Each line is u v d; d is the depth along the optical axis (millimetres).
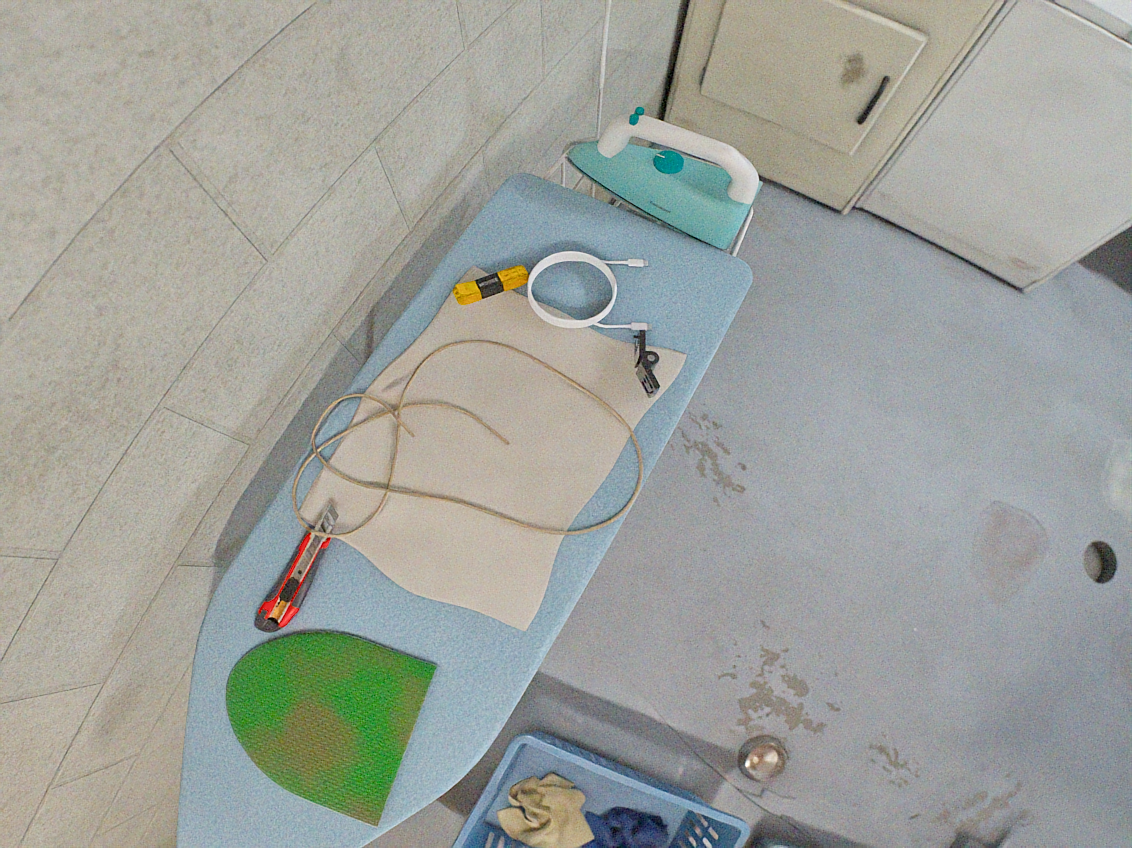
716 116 1671
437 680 610
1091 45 964
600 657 1435
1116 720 1367
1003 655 1431
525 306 735
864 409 1630
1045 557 1509
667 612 1469
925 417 1626
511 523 660
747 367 1660
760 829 1309
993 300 1747
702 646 1445
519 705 1399
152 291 471
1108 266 1808
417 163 753
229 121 446
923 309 1728
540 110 997
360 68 549
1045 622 1455
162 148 401
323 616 627
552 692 1409
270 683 596
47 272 365
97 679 633
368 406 696
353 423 690
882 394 1644
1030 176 1350
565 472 677
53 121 310
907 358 1679
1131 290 1783
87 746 660
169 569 692
